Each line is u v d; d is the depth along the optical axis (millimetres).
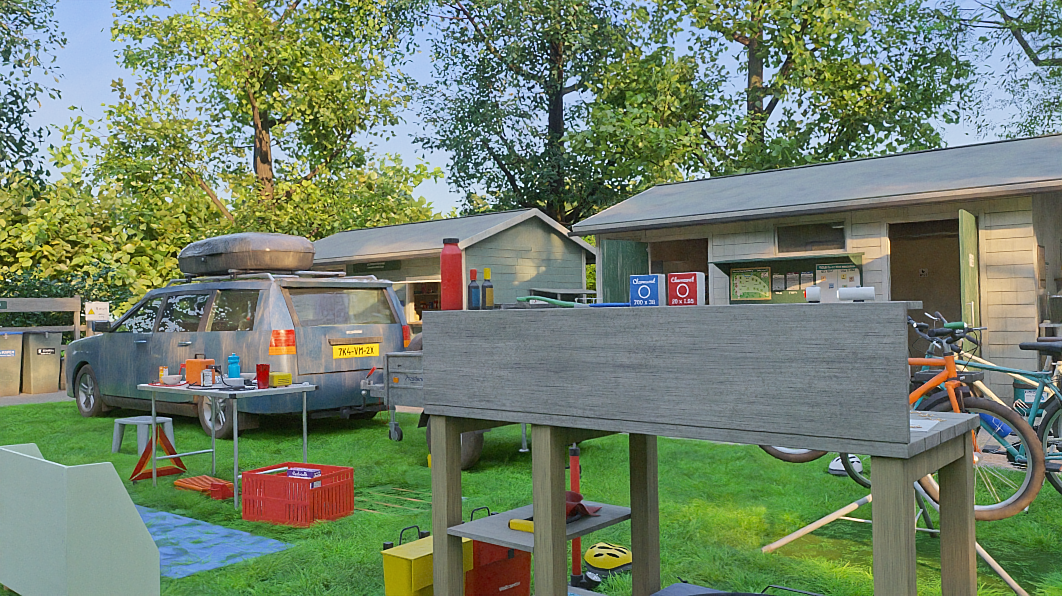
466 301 14191
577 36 19102
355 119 20763
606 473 5780
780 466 5997
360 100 20430
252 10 19251
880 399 1838
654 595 2777
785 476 5550
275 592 3456
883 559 1848
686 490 5207
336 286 8029
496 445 7039
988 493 5020
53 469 3156
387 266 15282
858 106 16795
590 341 2340
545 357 2443
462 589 2769
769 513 4628
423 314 2775
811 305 1937
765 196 10959
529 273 15427
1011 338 8883
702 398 2117
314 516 4603
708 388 2106
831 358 1908
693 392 2133
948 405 3522
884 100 18436
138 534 3260
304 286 7764
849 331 1882
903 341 1808
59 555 3116
